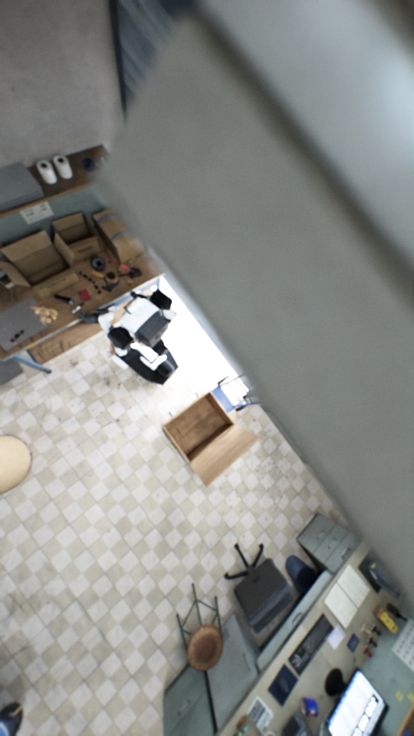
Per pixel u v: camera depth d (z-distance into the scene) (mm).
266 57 115
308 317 132
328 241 120
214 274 145
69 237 2055
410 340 118
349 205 120
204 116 126
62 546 2312
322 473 151
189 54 122
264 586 1974
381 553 150
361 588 2104
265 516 2811
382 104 94
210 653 2011
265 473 2914
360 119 102
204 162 131
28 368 2551
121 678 2216
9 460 2060
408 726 1452
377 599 2132
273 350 143
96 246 2071
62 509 2371
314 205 118
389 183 106
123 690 2202
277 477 2938
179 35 121
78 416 2569
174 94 129
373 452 137
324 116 111
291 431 151
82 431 2549
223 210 134
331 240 119
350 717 1698
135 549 2445
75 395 2604
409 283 118
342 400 136
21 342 1870
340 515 3027
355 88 98
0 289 1912
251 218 130
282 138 118
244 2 109
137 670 2255
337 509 3024
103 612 2283
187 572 2511
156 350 1974
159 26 1059
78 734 2075
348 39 91
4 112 1267
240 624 2394
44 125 1411
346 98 101
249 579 2139
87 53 1277
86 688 2146
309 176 117
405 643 1944
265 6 104
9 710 1918
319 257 123
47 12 1092
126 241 1998
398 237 115
